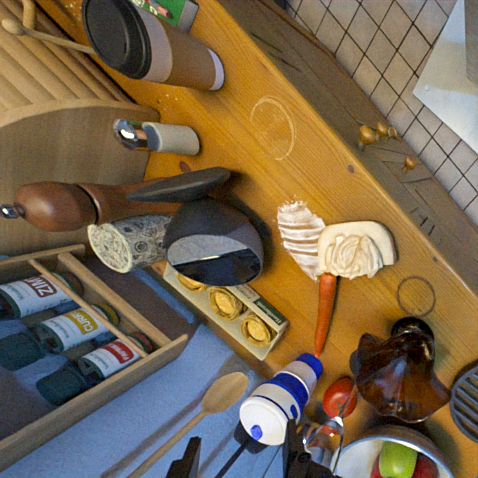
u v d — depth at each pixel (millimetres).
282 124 344
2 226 313
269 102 337
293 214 386
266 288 444
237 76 333
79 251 392
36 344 318
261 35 428
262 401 361
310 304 439
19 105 276
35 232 344
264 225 402
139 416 375
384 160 574
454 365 429
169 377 425
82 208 296
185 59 282
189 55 285
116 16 233
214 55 321
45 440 302
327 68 741
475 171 1113
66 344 340
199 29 322
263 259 424
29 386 323
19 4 320
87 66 340
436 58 990
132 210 347
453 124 1056
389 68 1039
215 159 378
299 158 355
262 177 375
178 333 469
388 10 976
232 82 337
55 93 296
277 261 421
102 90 334
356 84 994
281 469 462
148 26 247
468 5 539
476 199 1152
